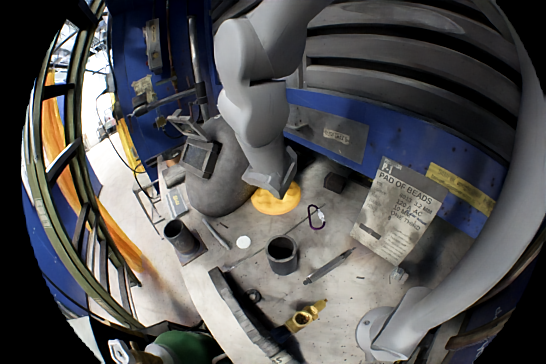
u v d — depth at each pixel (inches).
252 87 5.33
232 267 12.03
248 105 5.67
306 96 14.80
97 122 191.69
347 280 11.19
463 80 4.84
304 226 16.20
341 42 10.13
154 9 13.91
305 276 11.93
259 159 9.21
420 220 9.50
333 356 6.03
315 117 14.98
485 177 5.05
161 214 61.56
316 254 13.56
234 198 16.78
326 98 13.22
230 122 6.84
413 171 9.64
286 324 7.54
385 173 11.36
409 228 10.24
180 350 5.18
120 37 12.94
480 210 5.60
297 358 6.20
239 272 12.29
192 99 31.87
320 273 11.49
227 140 15.45
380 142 11.13
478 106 4.78
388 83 9.18
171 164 26.31
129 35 14.39
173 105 29.40
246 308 9.09
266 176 11.49
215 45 4.70
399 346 3.20
